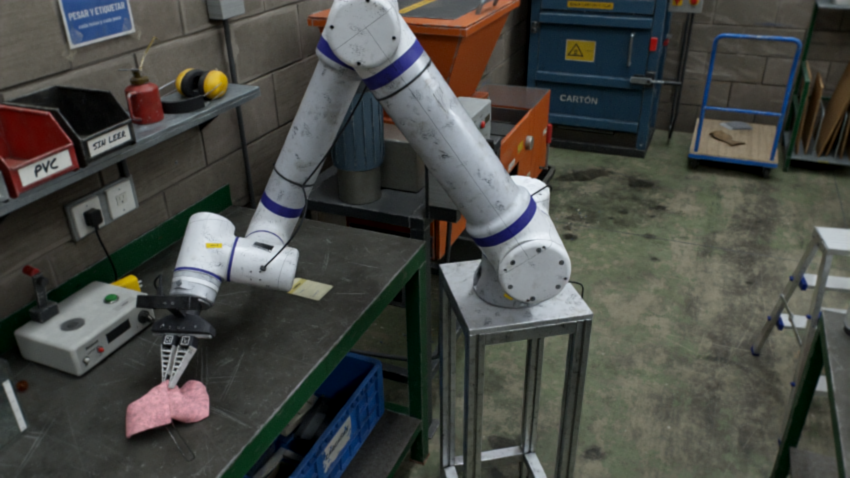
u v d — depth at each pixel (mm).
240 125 2237
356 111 2072
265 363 1548
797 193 4339
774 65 4916
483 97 2612
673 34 5089
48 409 1427
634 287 3403
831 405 1667
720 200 4268
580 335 1706
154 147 1942
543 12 4722
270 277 1489
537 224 1455
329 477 2041
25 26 1524
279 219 1584
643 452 2444
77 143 1441
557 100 4965
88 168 1500
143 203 1946
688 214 4105
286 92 2494
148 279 1880
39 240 1652
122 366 1548
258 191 2442
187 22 1976
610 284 3432
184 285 1425
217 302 1773
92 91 1553
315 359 1558
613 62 4693
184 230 2097
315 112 1471
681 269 3547
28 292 1650
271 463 2074
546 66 4888
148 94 1693
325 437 1950
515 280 1474
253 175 2397
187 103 1783
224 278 1492
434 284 3461
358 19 1216
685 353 2935
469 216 1448
